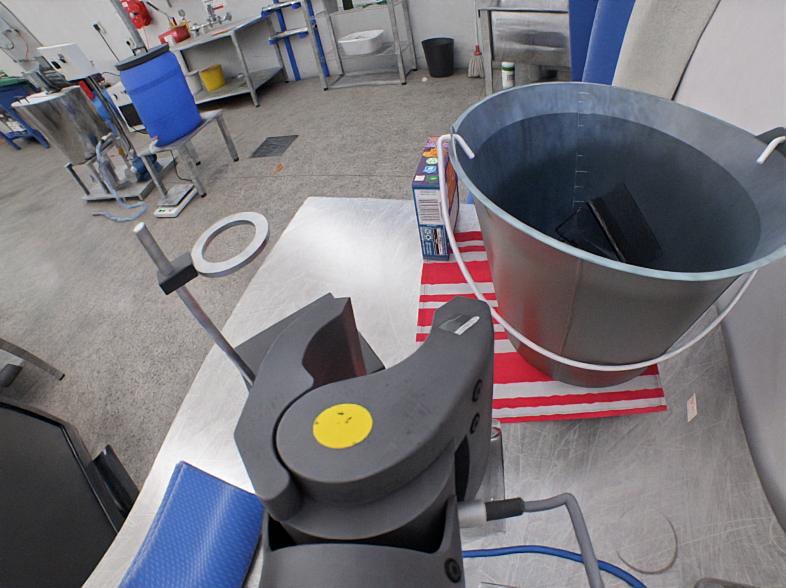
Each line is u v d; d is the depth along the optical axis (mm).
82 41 3820
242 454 109
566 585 289
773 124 376
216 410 473
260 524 358
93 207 2839
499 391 438
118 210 2649
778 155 277
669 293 238
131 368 1575
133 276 2022
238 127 3130
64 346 1749
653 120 387
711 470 324
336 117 2844
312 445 111
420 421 116
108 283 2036
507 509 133
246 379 483
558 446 385
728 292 448
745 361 386
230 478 410
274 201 2211
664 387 398
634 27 618
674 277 210
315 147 2564
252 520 356
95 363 1630
